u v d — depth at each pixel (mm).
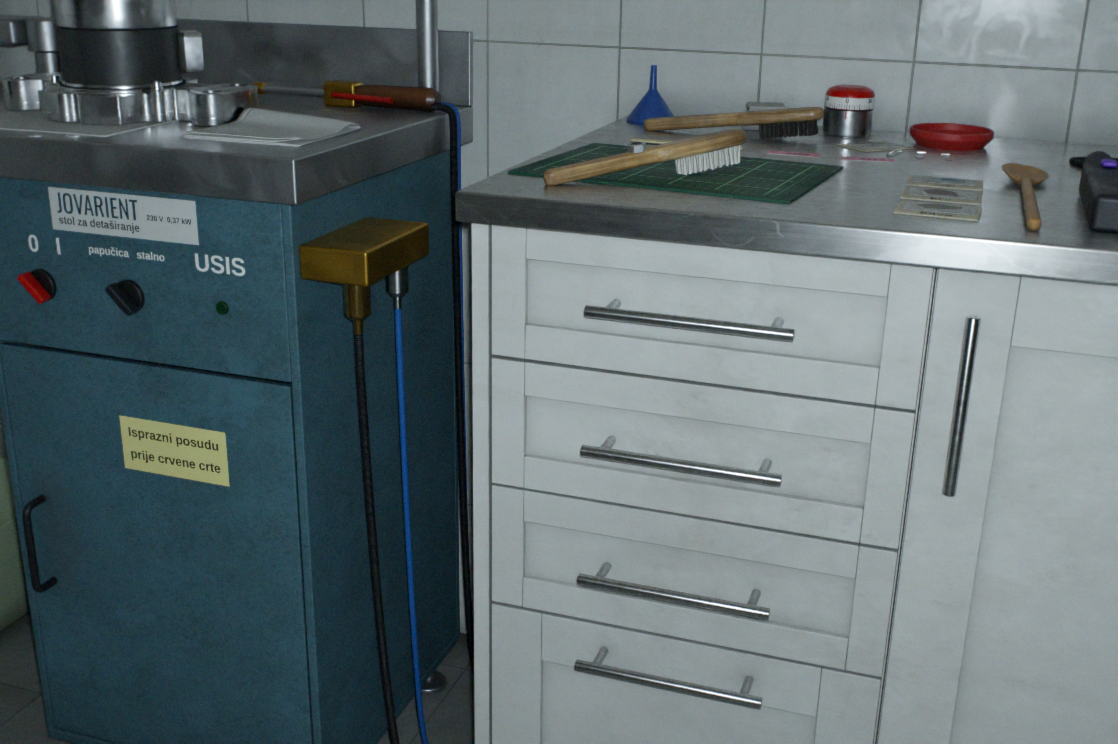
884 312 1118
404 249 1389
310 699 1523
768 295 1148
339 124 1432
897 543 1176
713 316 1173
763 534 1220
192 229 1353
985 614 1178
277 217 1313
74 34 1447
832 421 1159
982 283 1073
